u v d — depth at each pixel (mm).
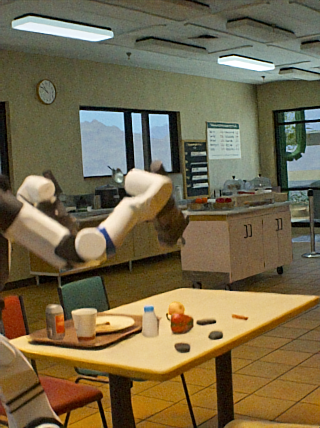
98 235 1598
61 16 6551
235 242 6939
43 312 6581
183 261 7217
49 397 2641
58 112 8750
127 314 2650
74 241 1580
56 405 2535
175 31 7639
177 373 1965
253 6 6522
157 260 10052
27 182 2265
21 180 8234
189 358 2044
